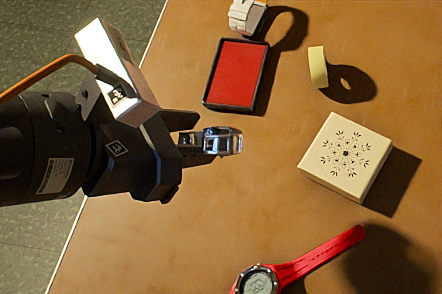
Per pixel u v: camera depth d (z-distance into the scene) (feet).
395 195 2.337
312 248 2.234
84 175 1.490
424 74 2.603
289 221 2.282
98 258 2.208
